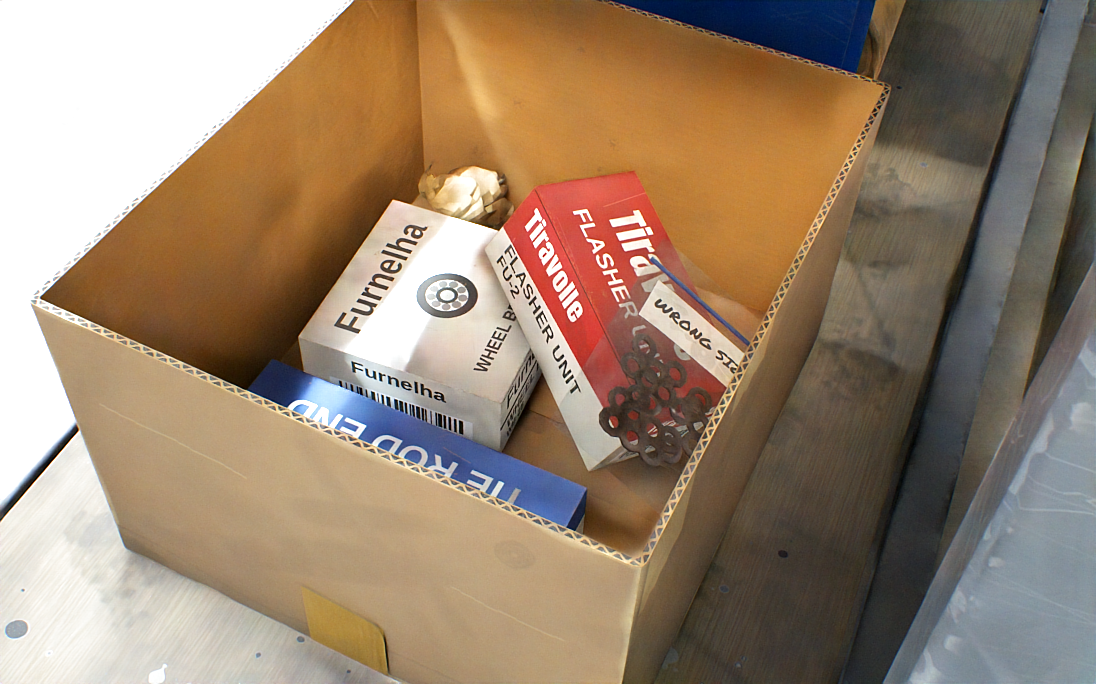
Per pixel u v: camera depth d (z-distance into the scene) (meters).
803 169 0.762
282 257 0.770
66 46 1.349
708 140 0.779
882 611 0.720
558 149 0.840
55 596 0.707
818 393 0.819
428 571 0.581
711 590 0.723
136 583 0.714
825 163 0.751
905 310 0.869
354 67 0.767
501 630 0.588
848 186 0.686
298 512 0.600
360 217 0.847
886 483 0.775
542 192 0.727
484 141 0.867
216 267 0.706
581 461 0.773
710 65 0.742
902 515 0.763
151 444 0.623
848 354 0.842
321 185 0.782
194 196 0.662
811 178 0.763
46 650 0.686
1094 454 0.248
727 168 0.787
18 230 1.172
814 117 0.733
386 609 0.628
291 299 0.800
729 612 0.714
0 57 1.333
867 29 0.853
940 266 0.898
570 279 0.718
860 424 0.804
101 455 0.657
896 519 0.761
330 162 0.782
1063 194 1.252
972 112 1.010
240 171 0.693
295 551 0.631
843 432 0.799
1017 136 0.995
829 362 0.836
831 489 0.771
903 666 0.357
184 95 1.305
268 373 0.736
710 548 0.708
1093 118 1.311
